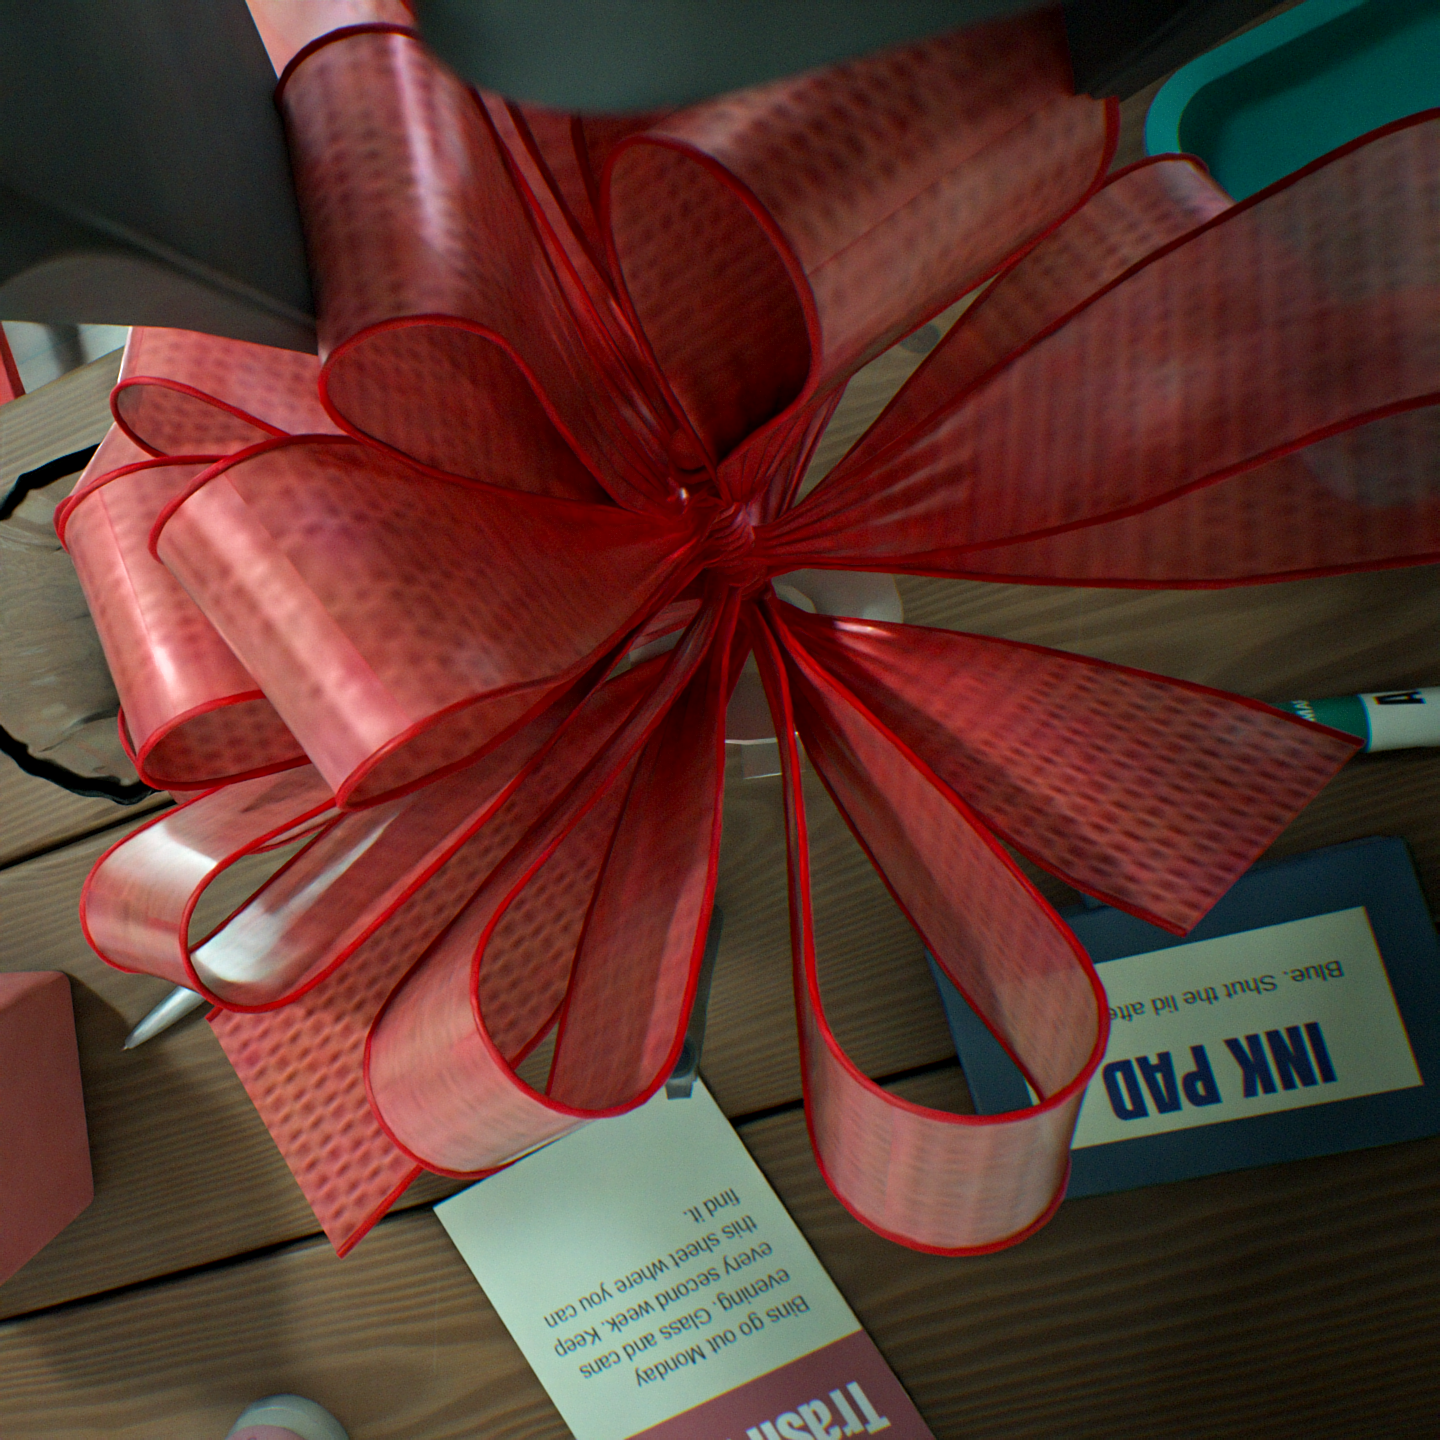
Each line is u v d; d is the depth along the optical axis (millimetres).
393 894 150
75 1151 545
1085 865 146
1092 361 144
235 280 103
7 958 565
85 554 154
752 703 177
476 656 129
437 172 124
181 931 142
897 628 170
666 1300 497
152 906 150
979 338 168
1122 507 133
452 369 143
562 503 146
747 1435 492
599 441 149
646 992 143
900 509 158
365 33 128
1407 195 123
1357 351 121
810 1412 485
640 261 130
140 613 148
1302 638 434
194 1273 553
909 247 110
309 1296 537
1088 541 146
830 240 108
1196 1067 433
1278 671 436
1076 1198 445
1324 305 125
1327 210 128
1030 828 150
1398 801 430
